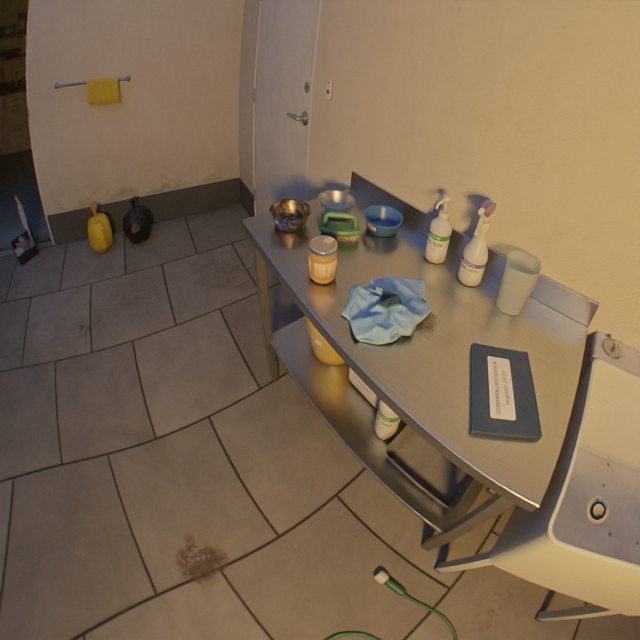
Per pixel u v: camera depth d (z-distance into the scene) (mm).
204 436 752
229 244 1990
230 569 278
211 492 544
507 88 783
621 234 596
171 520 337
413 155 1048
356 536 562
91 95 1263
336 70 1304
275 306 1577
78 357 663
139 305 1191
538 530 223
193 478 559
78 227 1329
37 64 845
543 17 682
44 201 1040
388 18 1056
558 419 406
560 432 378
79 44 1126
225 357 1156
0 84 1282
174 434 687
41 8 755
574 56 642
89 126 1332
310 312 619
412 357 551
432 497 569
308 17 1453
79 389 531
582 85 638
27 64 762
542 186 742
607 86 594
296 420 979
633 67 541
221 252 1881
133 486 357
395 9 1027
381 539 564
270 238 845
